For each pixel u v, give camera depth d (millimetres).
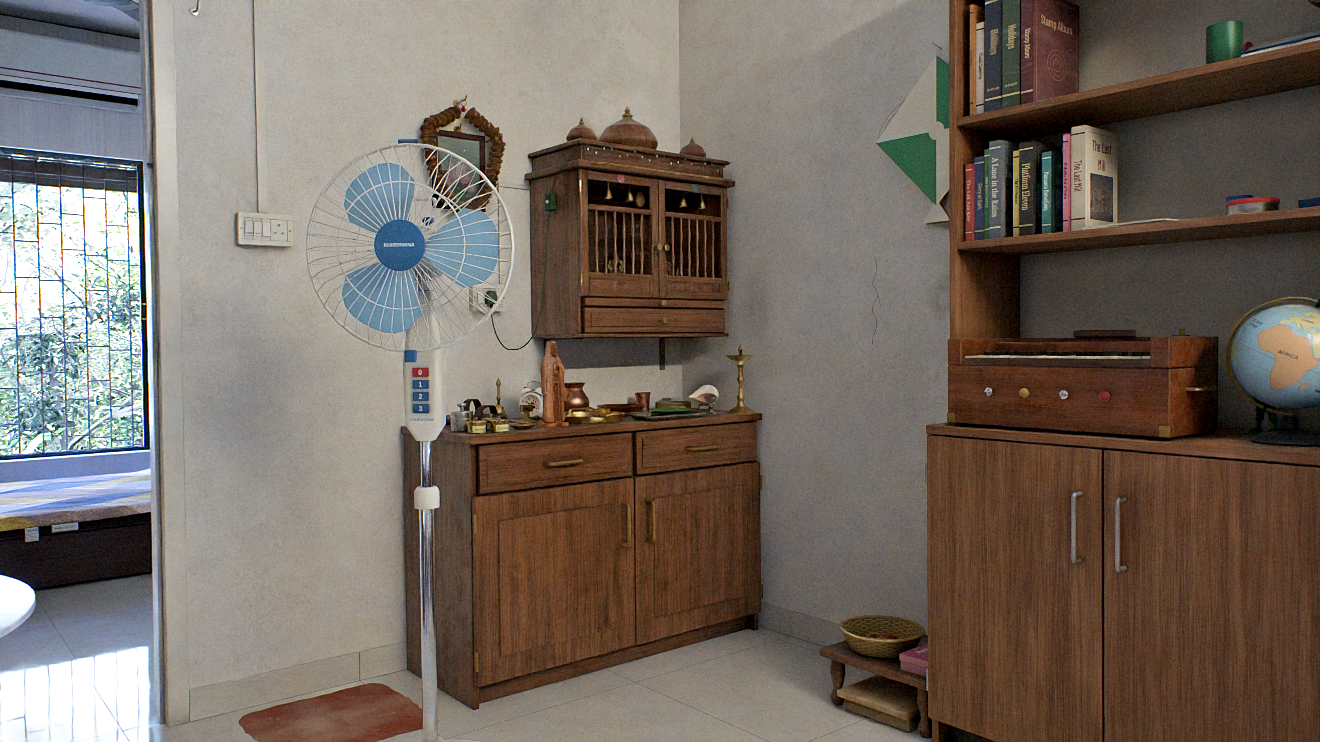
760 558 3221
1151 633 1888
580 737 2378
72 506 4060
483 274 1969
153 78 2436
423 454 2077
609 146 2981
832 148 2997
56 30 5361
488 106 3051
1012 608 2118
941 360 2707
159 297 2446
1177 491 1843
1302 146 2010
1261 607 1737
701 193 3248
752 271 3282
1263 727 1740
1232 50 1901
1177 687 1853
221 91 2545
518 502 2618
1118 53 2299
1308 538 1678
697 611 3042
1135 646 1912
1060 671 2035
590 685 2736
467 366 3014
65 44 5198
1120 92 2020
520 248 3132
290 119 2659
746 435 3168
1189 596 1831
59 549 3912
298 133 2673
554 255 3040
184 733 2435
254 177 2600
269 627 2640
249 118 2590
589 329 2950
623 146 3015
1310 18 1995
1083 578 1991
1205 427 1972
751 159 3275
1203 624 1813
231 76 2560
